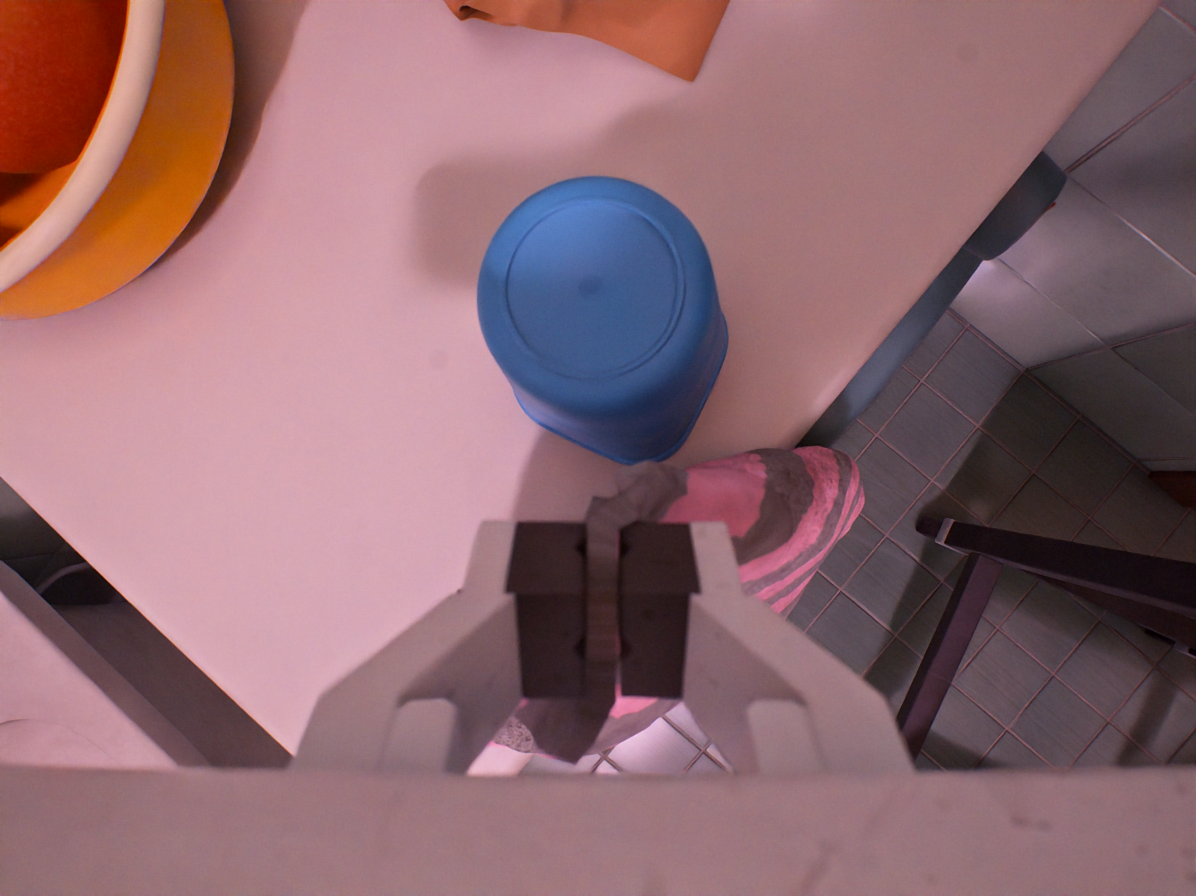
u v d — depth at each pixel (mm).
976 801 54
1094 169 641
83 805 52
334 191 259
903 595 1063
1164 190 603
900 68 246
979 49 245
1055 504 1052
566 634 90
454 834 51
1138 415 940
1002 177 243
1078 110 599
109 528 261
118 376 263
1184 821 51
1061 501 1051
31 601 752
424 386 254
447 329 254
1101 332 845
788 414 245
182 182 231
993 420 1062
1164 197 609
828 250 246
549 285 152
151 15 191
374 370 256
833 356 245
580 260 151
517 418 252
